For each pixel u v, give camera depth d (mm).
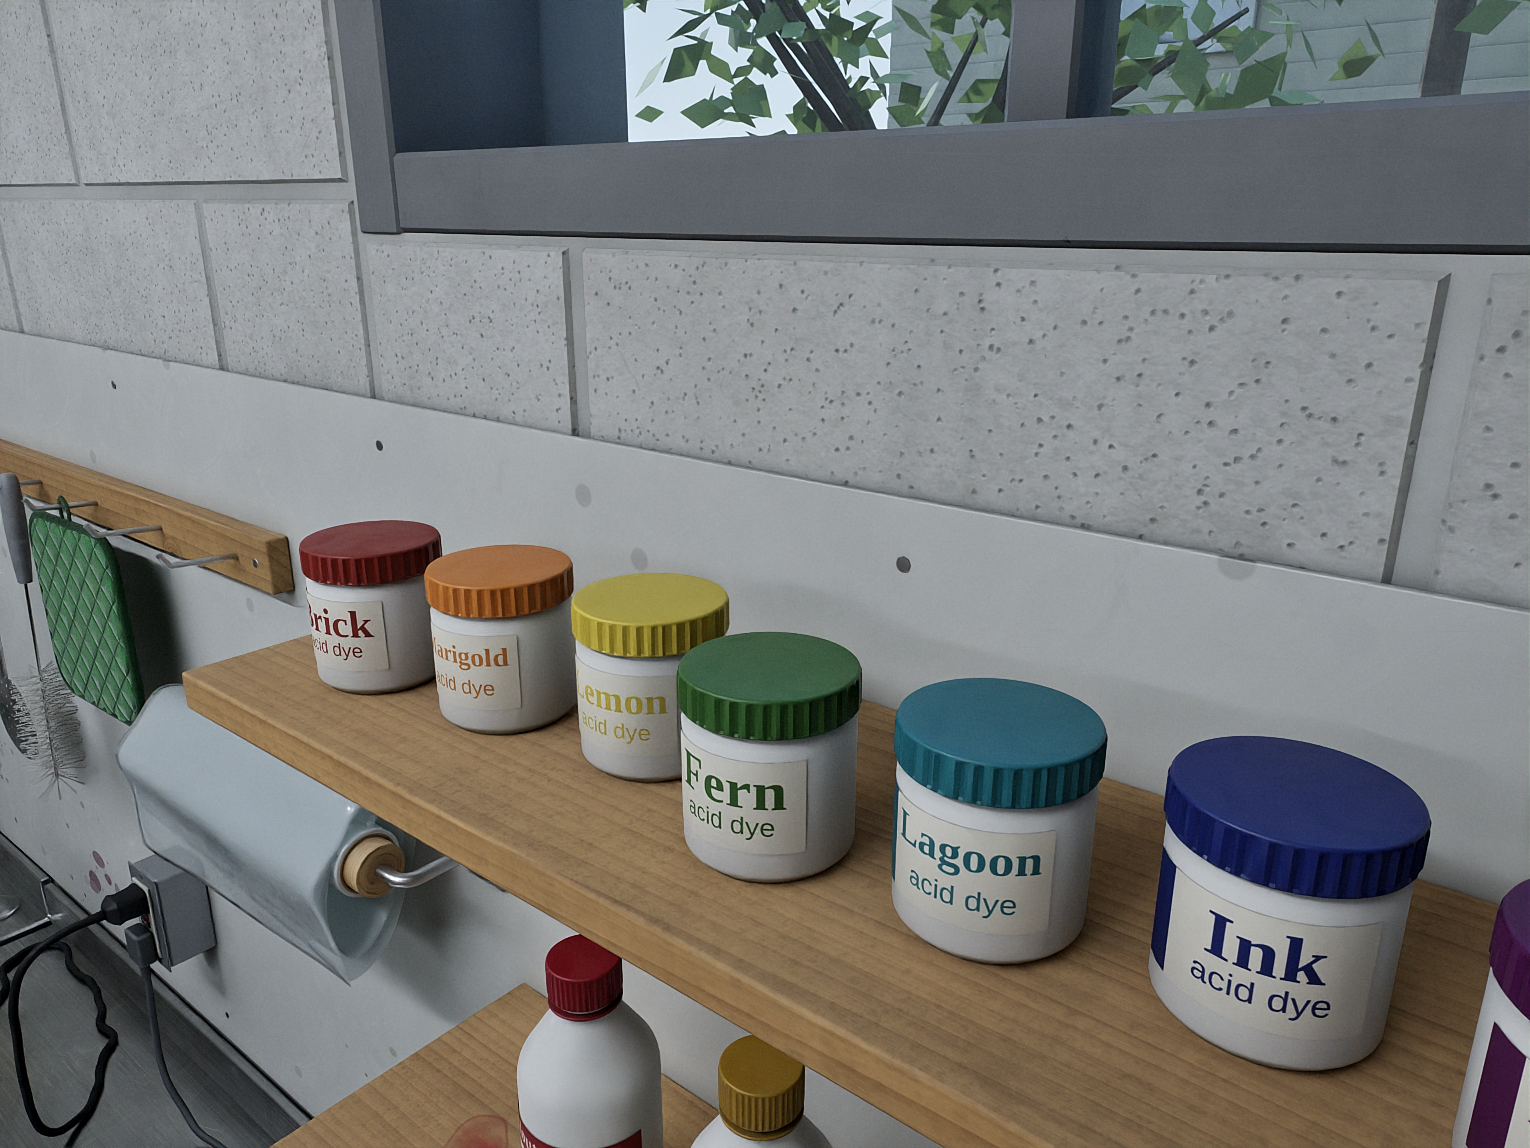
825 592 526
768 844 372
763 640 406
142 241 898
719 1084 466
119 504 1001
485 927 807
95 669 1046
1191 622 417
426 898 854
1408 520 369
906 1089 303
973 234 441
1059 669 457
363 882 736
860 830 415
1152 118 390
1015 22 507
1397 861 278
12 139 1007
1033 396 440
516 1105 683
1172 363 402
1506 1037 245
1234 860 287
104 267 954
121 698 1020
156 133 838
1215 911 295
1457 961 345
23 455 1128
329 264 735
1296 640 394
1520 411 341
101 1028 1318
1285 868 279
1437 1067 303
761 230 506
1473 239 339
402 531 544
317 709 515
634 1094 528
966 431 462
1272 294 376
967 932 336
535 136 740
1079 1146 276
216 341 861
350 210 706
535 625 477
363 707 517
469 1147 653
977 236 440
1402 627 371
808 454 518
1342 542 381
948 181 442
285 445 822
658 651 428
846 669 381
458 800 436
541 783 449
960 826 327
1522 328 336
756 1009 335
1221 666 413
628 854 399
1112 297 410
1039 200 421
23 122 983
